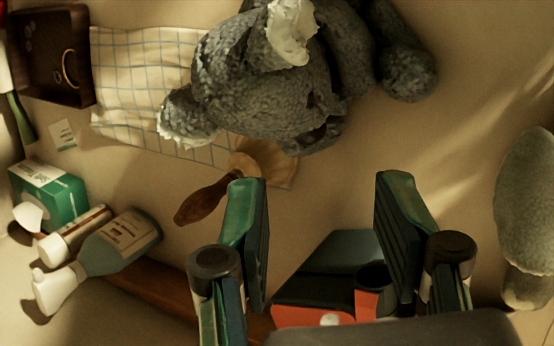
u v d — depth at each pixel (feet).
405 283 0.424
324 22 1.096
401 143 1.442
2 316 2.189
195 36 1.695
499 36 1.131
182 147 1.993
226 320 0.329
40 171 2.705
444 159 1.381
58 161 2.712
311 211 1.759
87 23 1.986
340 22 1.105
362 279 1.308
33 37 2.315
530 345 1.454
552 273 0.639
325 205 1.711
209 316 0.360
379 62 1.206
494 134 1.257
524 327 1.443
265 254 0.477
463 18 1.167
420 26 1.248
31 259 2.701
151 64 1.888
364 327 0.166
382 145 1.482
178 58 1.789
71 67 2.206
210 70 0.947
